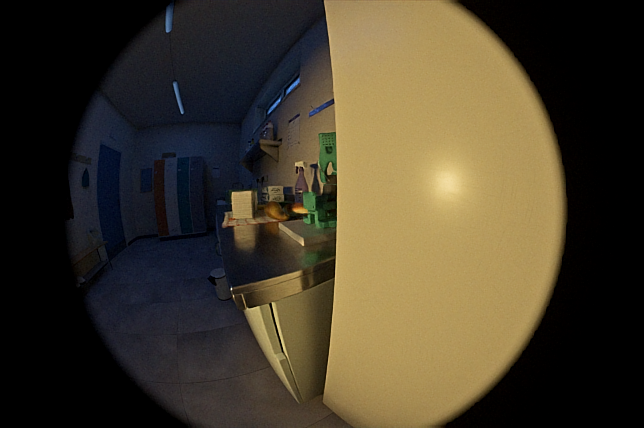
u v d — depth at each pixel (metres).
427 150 0.085
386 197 0.119
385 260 0.123
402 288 0.108
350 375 0.160
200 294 1.094
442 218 0.082
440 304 0.077
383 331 0.120
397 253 0.114
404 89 0.085
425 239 0.093
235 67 1.383
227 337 0.703
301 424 0.174
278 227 0.435
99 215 0.649
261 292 0.170
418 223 0.098
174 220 2.411
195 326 0.695
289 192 1.366
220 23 0.502
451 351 0.054
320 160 0.405
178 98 1.491
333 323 0.190
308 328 0.226
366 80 0.111
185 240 2.509
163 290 0.932
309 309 0.221
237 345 0.658
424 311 0.088
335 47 0.129
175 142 2.497
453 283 0.072
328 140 0.370
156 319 0.549
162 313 0.648
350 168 0.148
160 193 2.144
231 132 3.388
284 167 1.412
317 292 0.227
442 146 0.075
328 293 0.243
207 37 0.626
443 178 0.079
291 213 0.574
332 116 0.842
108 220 0.911
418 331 0.088
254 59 1.317
